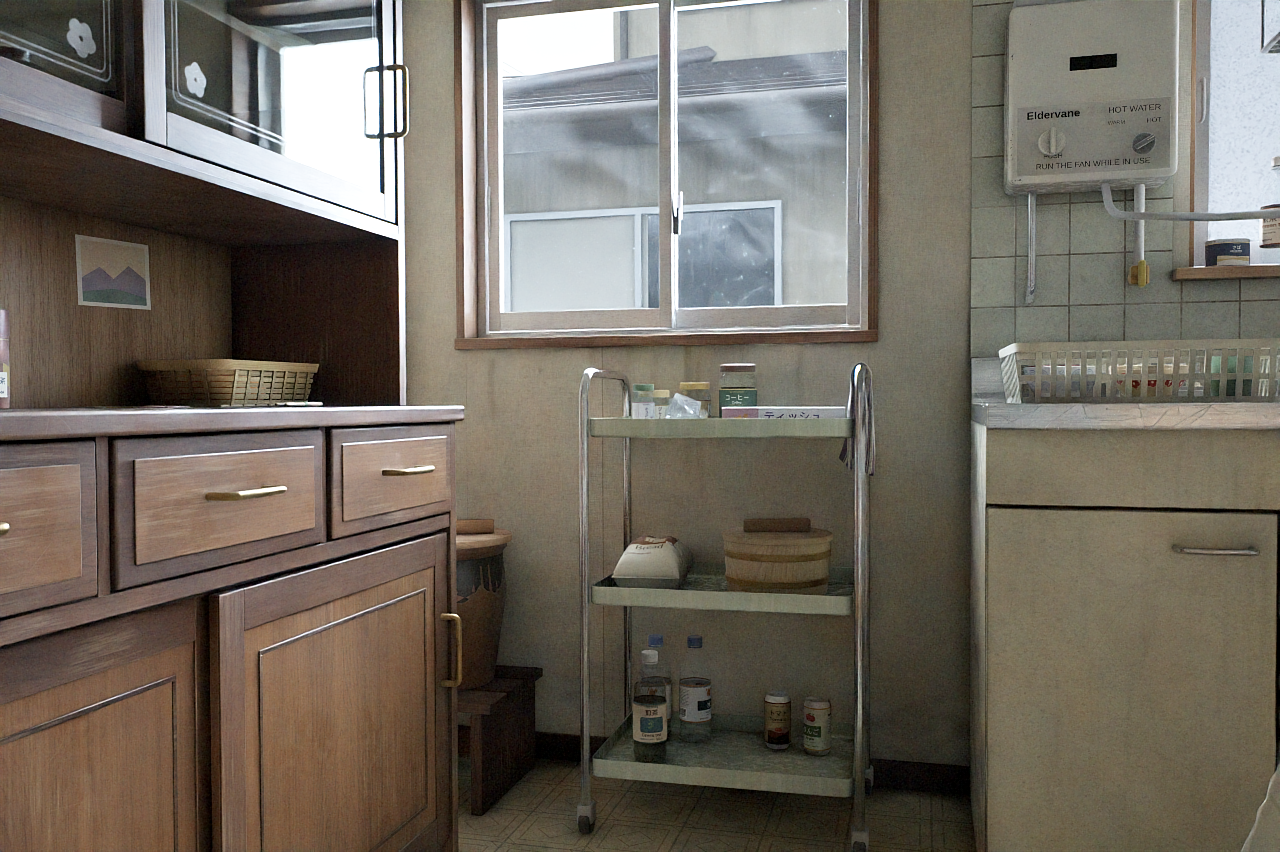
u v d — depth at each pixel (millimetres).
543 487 2398
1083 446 1603
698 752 2103
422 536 1782
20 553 917
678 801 2151
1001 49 2119
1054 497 1615
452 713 1777
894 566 2204
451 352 2447
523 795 2187
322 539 1394
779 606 1885
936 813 2084
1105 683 1601
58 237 1493
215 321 1823
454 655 1783
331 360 1818
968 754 2175
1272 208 2015
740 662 2292
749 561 2001
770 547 1981
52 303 1483
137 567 1058
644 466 2336
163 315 1699
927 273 2172
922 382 2180
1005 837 1644
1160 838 1587
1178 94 2045
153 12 1220
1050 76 1975
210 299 1810
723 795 2182
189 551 1128
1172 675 1578
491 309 2506
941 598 2181
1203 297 2037
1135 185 2017
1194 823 1575
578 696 2389
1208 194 2123
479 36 2485
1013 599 1632
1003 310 2130
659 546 2049
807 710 2084
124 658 1085
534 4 2461
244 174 1393
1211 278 2009
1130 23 1939
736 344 2261
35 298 1455
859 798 1858
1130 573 1589
